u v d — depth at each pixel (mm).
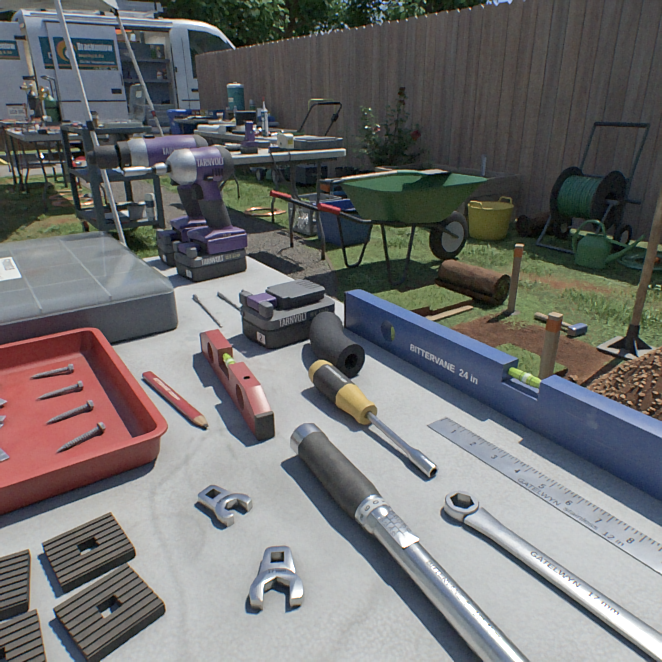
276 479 475
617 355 2376
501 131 4911
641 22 3770
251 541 409
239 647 330
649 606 355
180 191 1067
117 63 10269
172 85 11398
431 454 507
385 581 374
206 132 5583
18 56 9609
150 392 618
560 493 454
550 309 2919
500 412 572
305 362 686
